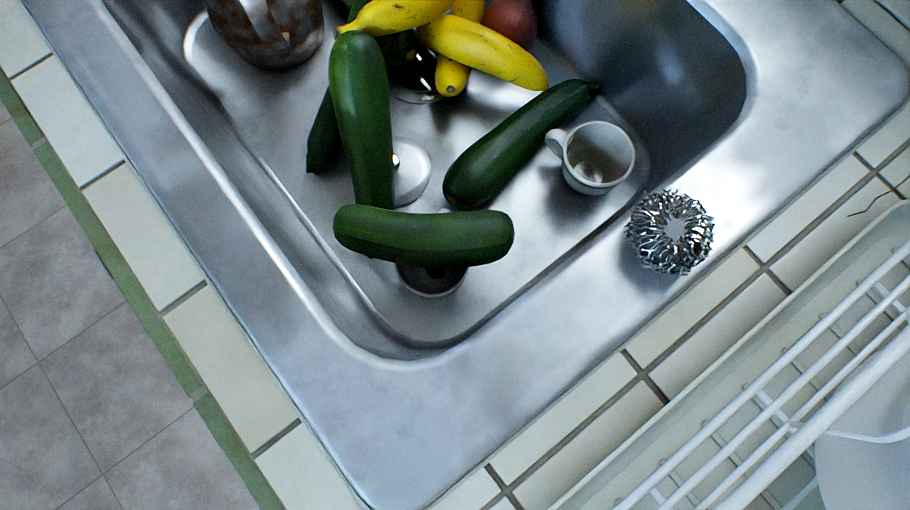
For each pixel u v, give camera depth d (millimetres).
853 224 363
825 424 207
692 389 317
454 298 517
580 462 325
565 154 493
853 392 210
